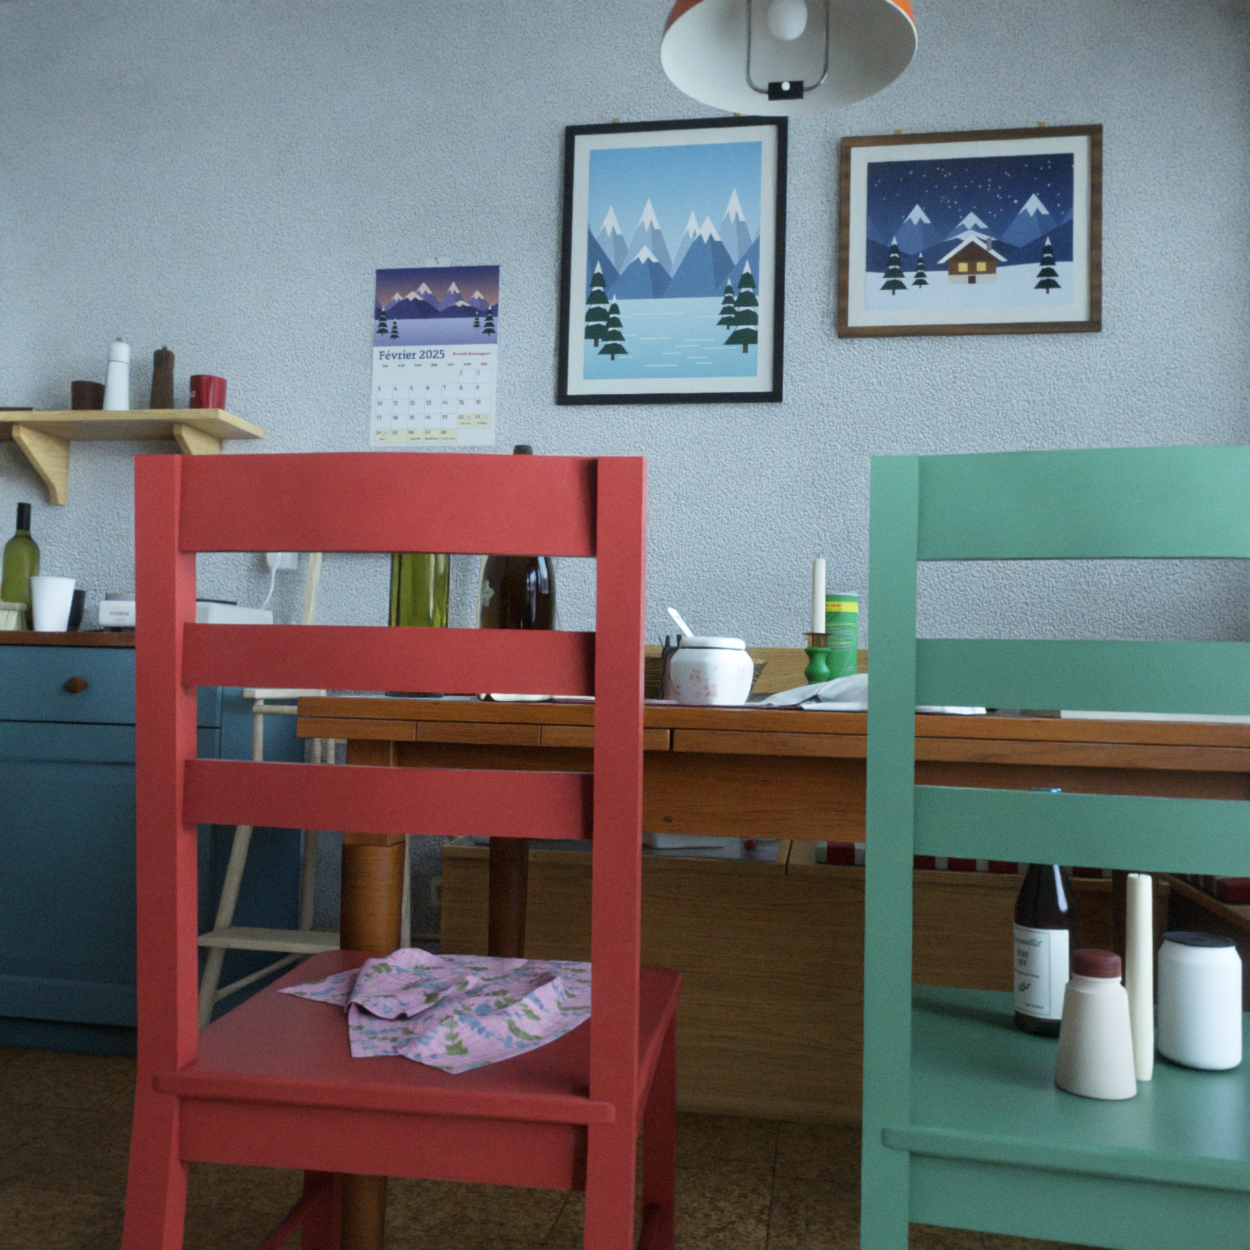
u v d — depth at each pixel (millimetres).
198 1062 971
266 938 2151
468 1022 1031
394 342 2746
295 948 2119
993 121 2547
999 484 842
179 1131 957
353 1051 1006
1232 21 2475
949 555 851
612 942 904
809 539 2561
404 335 2743
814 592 1812
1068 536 824
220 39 2871
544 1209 1734
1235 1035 1015
